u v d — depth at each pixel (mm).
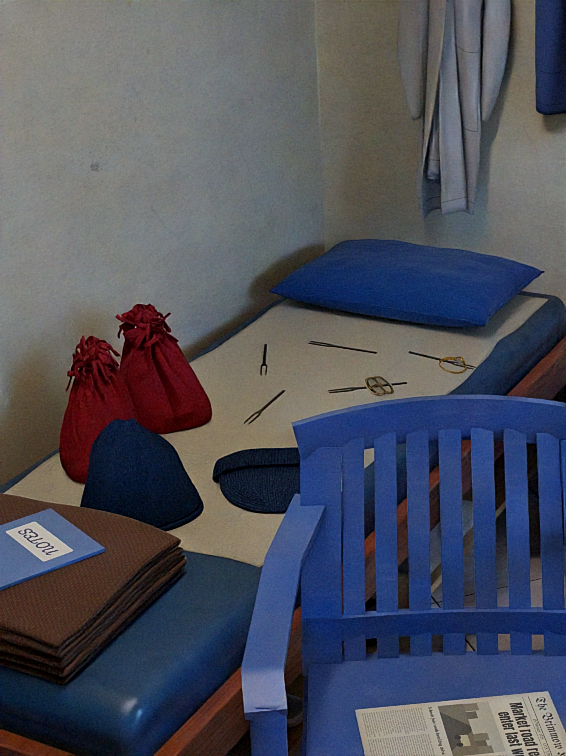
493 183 3513
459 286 3238
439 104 3351
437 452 2881
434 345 3190
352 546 2240
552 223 3477
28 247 2791
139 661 2190
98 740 2112
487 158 3497
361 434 2202
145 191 3089
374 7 3495
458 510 2229
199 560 2439
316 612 2259
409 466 2216
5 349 2781
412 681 2226
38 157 2774
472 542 3190
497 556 3354
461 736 2097
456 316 3193
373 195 3687
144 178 3079
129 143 3014
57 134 2811
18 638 2150
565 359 3342
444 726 2119
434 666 2257
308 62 3590
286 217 3620
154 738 2131
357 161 3674
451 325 3216
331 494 2218
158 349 2839
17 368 2820
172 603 2327
